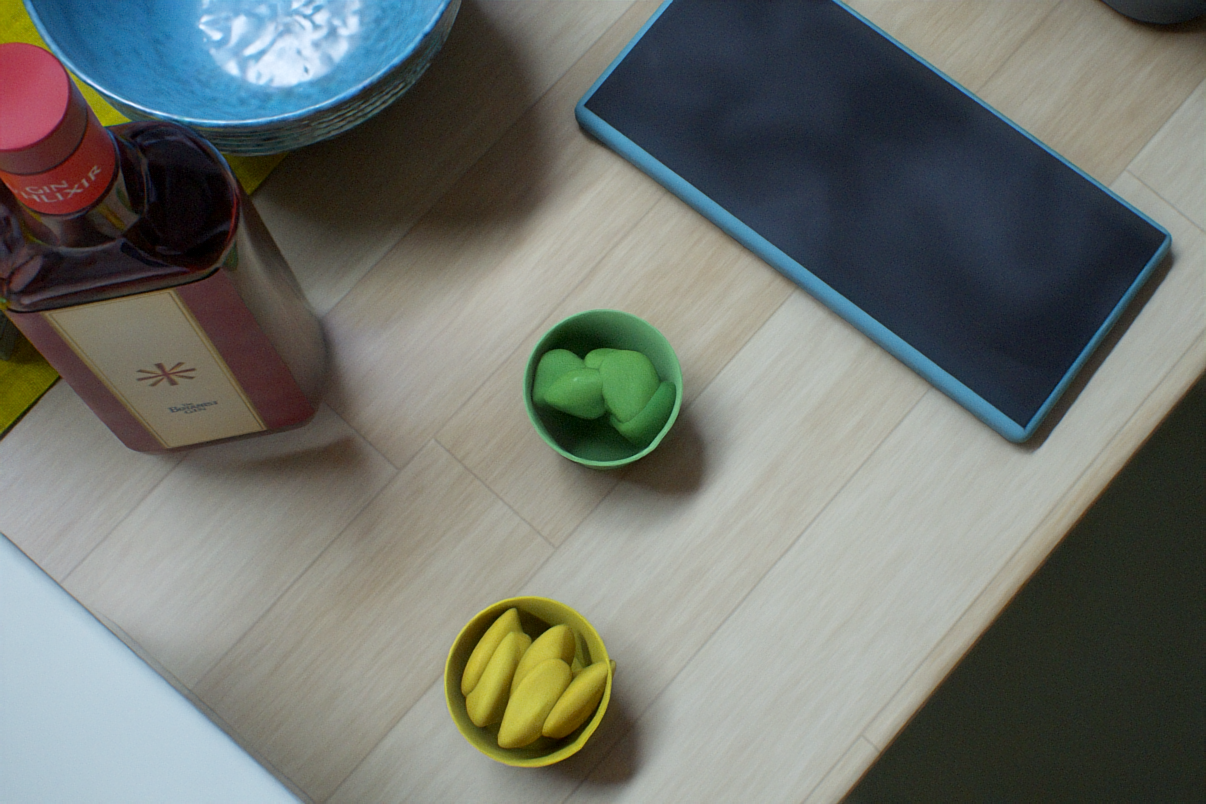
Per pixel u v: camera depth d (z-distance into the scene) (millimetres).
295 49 490
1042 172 487
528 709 427
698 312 486
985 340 475
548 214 493
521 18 508
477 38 507
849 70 494
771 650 463
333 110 433
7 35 502
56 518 470
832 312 487
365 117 449
